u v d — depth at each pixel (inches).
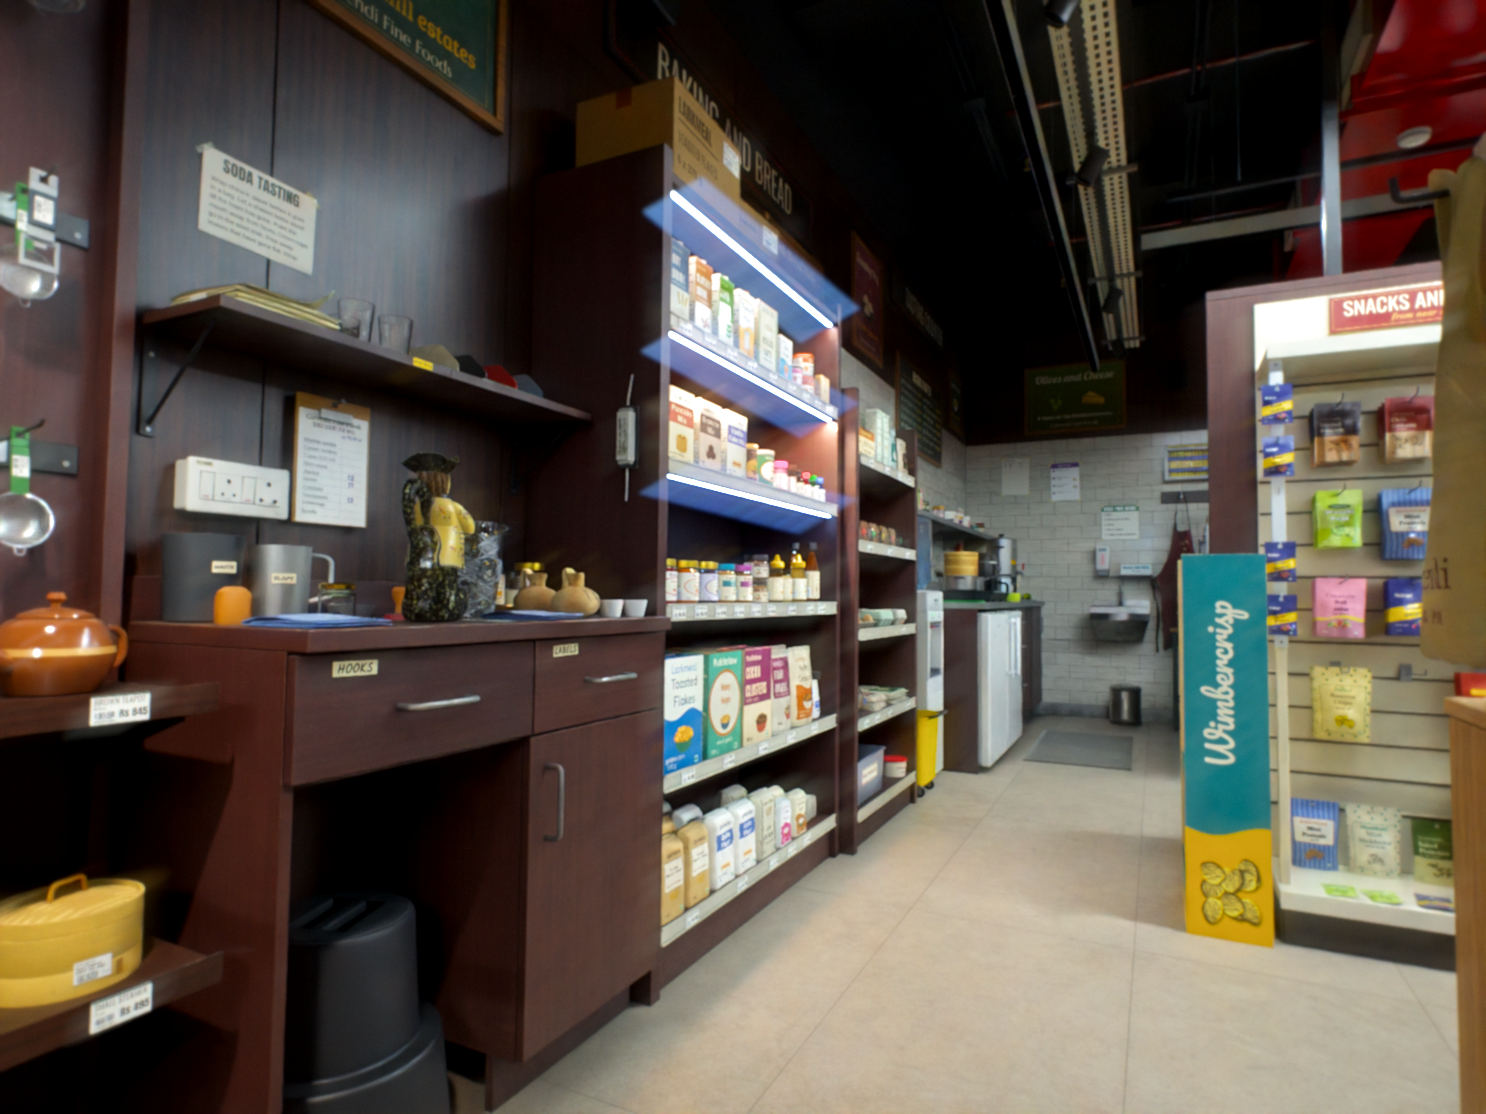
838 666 117.63
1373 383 98.78
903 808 142.63
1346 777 98.11
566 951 61.49
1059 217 141.63
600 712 65.57
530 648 58.34
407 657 48.77
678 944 79.47
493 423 78.79
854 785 117.22
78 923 36.88
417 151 71.00
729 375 95.91
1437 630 38.32
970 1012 73.16
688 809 90.74
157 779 47.40
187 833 45.86
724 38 122.50
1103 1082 62.82
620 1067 64.06
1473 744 41.70
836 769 116.42
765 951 85.16
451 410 74.10
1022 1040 68.64
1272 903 87.45
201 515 54.59
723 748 87.33
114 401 47.99
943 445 246.27
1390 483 97.59
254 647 43.97
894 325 201.11
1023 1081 62.83
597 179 80.60
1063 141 197.81
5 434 44.66
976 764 171.02
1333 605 95.53
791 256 143.15
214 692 41.45
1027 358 267.55
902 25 158.22
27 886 45.30
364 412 64.85
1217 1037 69.45
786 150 142.84
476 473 76.74
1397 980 80.29
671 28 108.95
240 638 44.55
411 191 70.38
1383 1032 70.57
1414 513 92.82
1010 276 271.20
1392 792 96.13
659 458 75.83
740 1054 66.06
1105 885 105.90
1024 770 175.61
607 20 94.95
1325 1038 69.49
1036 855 117.88
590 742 64.37
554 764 59.30
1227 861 89.47
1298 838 96.99
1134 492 251.44
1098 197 143.18
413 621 55.11
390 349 57.71
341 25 64.32
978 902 99.50
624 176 79.13
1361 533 98.62
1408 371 97.32
